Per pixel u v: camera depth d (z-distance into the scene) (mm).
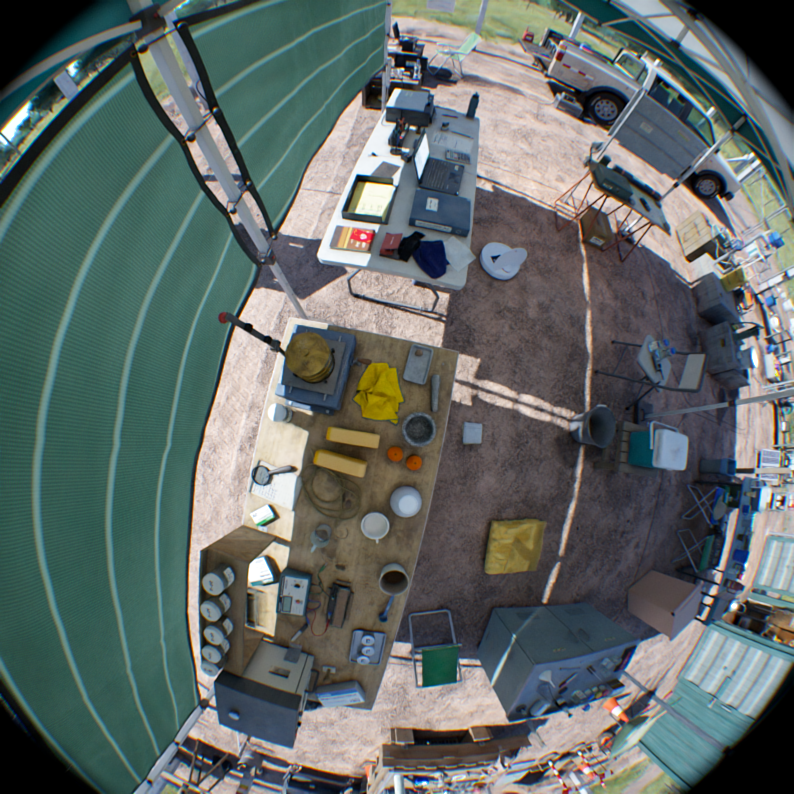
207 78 309
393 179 1341
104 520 399
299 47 471
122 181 290
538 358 2050
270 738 558
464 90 2677
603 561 1829
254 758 1213
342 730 1498
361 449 1121
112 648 309
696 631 1638
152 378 550
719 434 2055
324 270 2086
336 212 1347
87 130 149
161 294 522
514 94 2765
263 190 790
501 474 1915
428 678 1271
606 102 2305
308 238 2127
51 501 263
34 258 175
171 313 575
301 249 2109
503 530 1750
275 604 1005
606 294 2184
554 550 1840
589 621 1391
